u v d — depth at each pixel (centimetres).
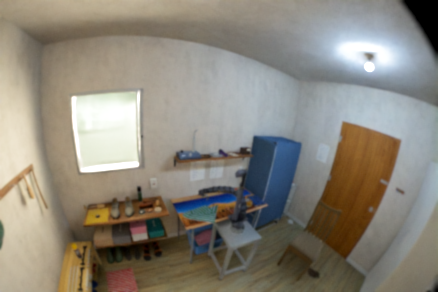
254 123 217.2
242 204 151.6
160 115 164.7
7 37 30.8
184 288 154.9
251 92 195.9
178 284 159.7
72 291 90.7
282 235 237.5
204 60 156.8
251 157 232.2
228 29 105.7
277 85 208.2
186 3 70.4
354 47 58.6
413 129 58.4
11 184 64.8
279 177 213.5
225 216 177.0
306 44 93.8
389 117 91.8
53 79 103.3
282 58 147.4
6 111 56.5
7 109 57.2
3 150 57.7
